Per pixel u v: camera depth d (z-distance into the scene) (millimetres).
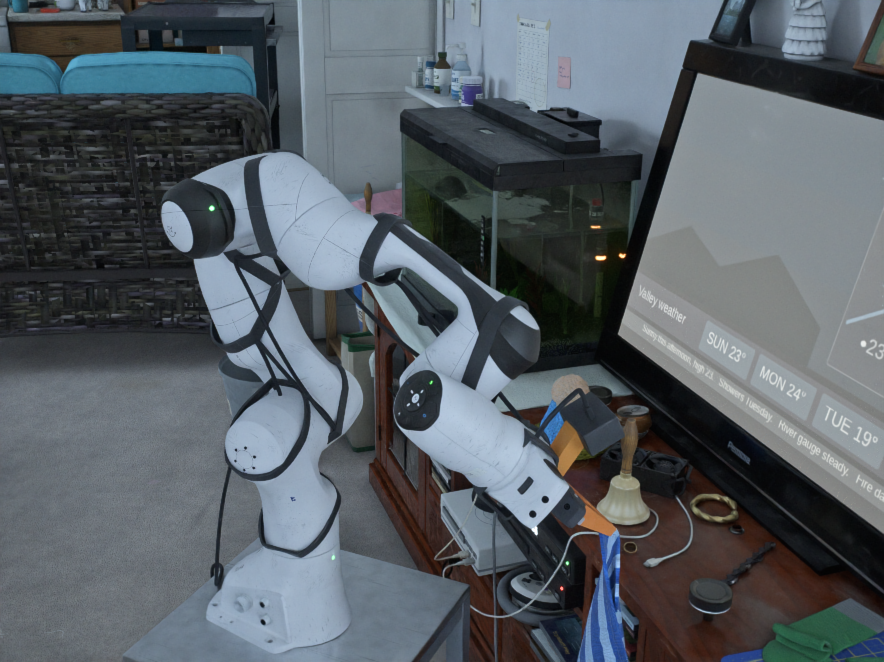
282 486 1503
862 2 1744
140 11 4627
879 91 1590
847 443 1569
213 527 2799
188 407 3463
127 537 2753
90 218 3553
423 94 3455
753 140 1851
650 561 1578
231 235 1363
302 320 4196
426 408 1151
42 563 2644
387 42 3665
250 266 1465
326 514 1577
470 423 1159
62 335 4031
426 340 2384
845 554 1541
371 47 3657
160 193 3528
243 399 3049
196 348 3923
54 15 5965
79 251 3614
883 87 1584
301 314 4258
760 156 1829
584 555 1767
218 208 1353
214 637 1637
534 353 1234
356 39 3636
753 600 1504
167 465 3105
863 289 1577
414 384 1179
